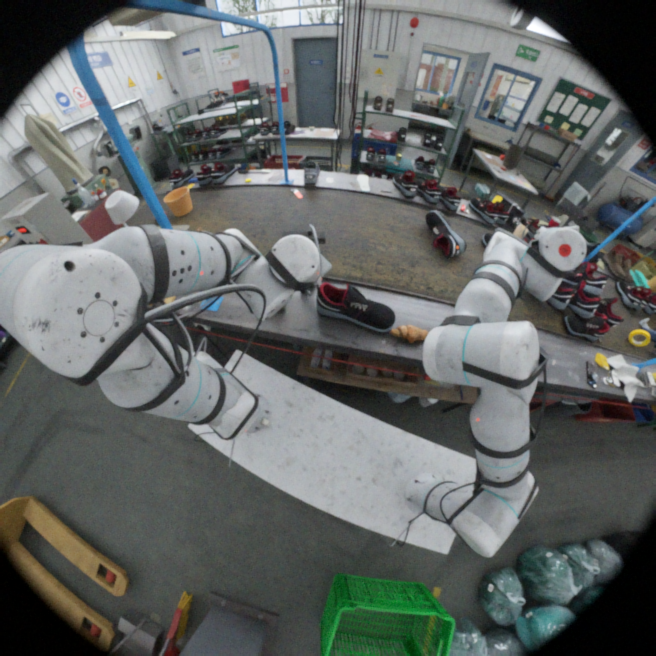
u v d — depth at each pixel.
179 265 0.264
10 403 1.293
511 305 0.338
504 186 3.283
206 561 0.932
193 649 0.484
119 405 0.188
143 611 0.716
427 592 0.772
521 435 0.252
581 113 1.915
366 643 0.695
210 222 1.193
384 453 0.746
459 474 0.685
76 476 1.083
